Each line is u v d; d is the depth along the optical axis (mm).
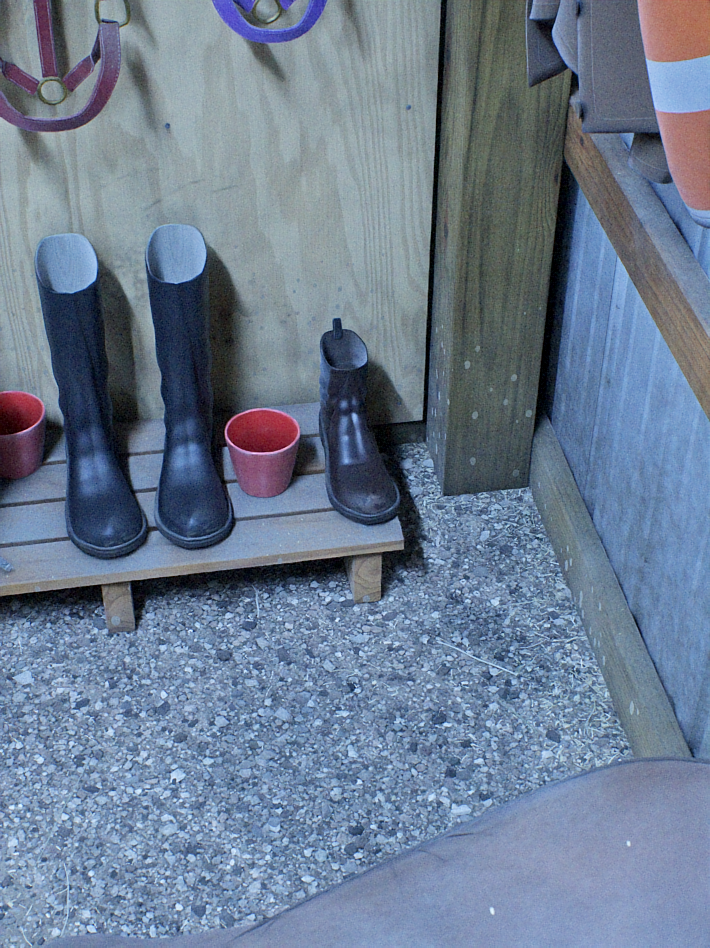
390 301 2337
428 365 2504
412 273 2310
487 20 1931
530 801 894
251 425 2263
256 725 2101
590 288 2162
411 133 2156
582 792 870
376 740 2082
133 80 2034
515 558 2348
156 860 1935
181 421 2197
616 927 792
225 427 2223
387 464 2512
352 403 2240
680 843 803
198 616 2255
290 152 2143
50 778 2030
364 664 2186
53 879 1913
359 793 2016
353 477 2215
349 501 2197
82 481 2179
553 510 2335
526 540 2377
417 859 878
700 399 1674
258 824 1978
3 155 2072
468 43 1955
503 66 1977
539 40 1620
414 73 2096
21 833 1964
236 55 2035
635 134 1574
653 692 2014
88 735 2086
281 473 2219
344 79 2084
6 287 2206
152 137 2092
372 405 2463
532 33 1609
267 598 2284
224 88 2063
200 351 2150
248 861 1935
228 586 2302
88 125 2064
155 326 2134
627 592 2148
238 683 2158
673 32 1276
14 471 2264
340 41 2048
